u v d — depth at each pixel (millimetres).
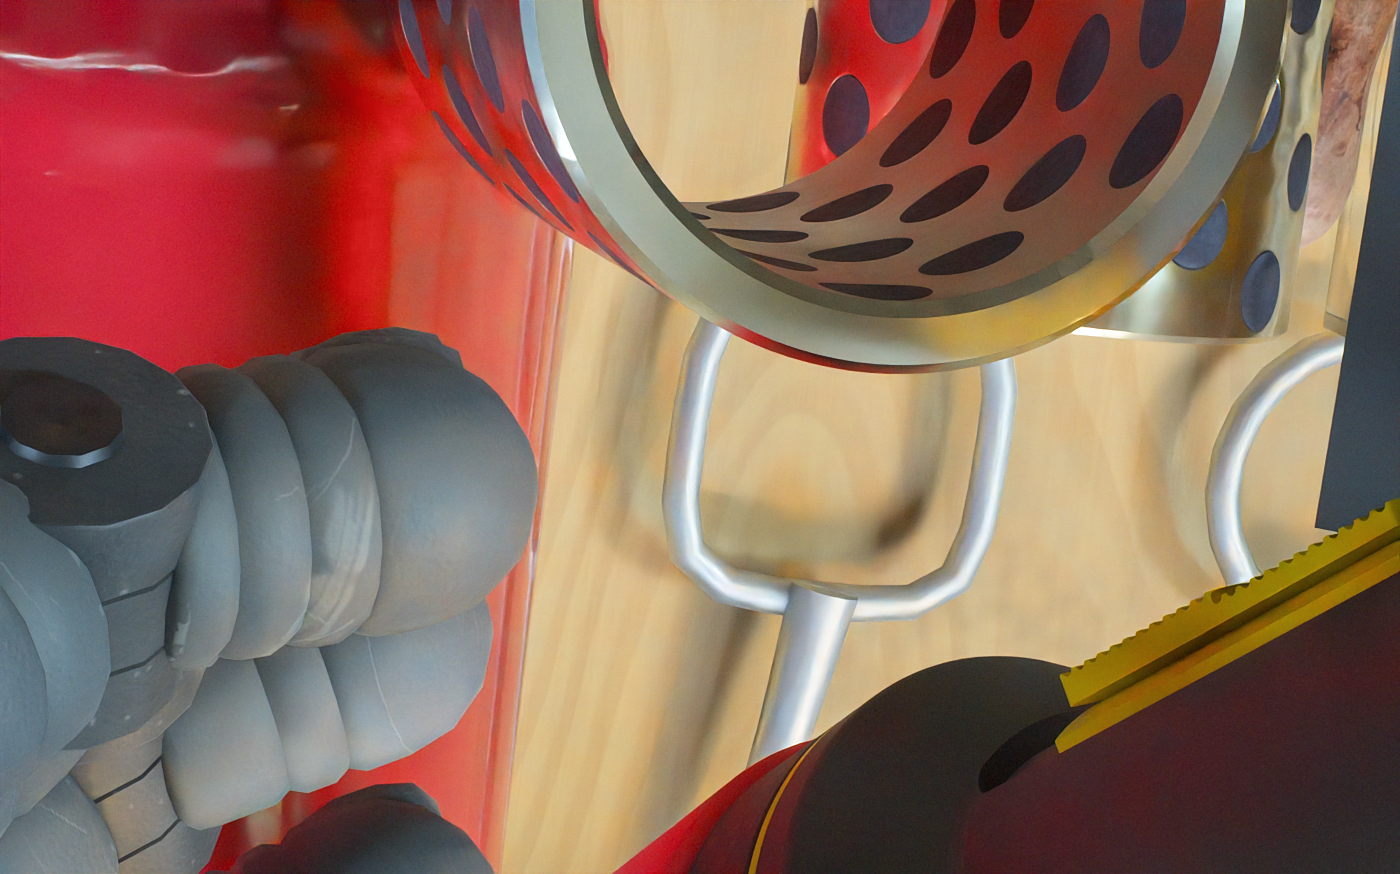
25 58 247
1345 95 388
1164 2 234
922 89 276
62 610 125
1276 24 223
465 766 321
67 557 126
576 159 213
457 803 320
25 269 254
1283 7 223
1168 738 183
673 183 666
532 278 316
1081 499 702
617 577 679
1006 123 254
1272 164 324
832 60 328
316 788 177
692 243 216
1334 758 170
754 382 678
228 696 170
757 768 225
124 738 157
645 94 661
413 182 287
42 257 254
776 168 671
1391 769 166
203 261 266
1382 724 167
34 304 255
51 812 164
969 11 273
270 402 136
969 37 271
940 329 221
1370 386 193
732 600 668
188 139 260
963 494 695
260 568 133
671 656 685
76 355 134
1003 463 677
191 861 175
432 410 137
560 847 687
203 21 260
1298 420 712
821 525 688
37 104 249
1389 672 167
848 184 269
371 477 135
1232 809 176
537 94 212
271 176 270
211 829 177
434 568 137
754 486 683
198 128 261
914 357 221
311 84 269
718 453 679
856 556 691
